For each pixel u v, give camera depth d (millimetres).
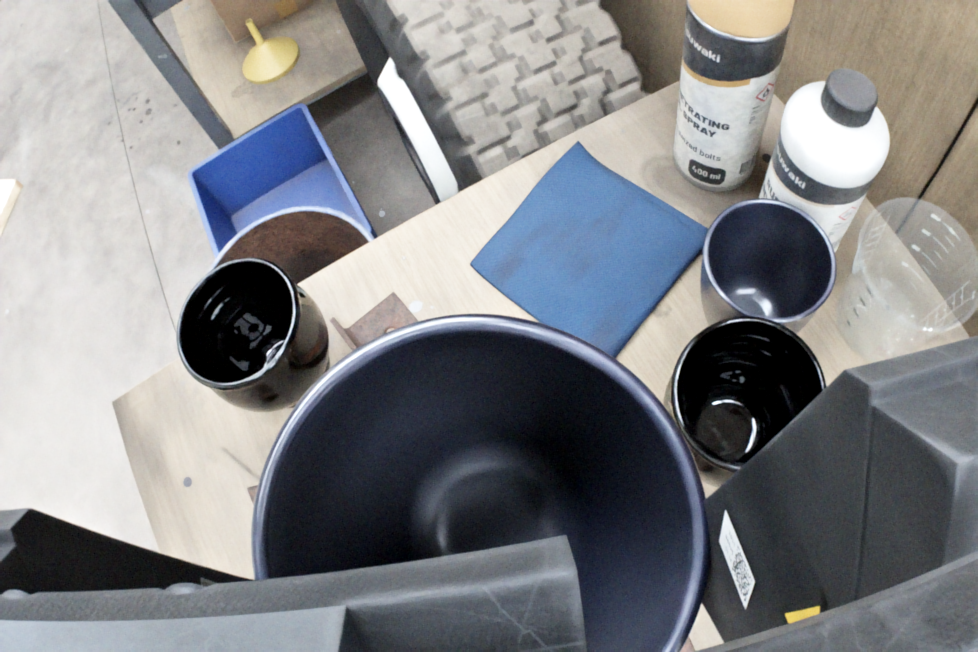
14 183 1738
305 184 1575
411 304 535
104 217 1659
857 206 414
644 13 748
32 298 1612
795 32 520
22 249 1683
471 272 537
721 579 117
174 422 530
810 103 373
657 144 554
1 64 2074
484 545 208
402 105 955
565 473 205
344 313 540
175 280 1546
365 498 183
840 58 485
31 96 1939
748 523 99
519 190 556
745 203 422
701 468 390
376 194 1539
